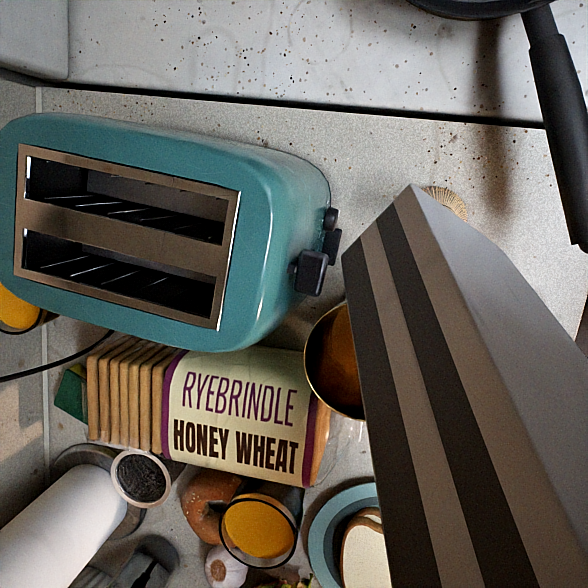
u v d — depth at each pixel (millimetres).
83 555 557
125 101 534
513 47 438
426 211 55
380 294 53
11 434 602
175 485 637
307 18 472
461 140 465
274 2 476
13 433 605
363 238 63
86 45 529
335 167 498
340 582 594
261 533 491
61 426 659
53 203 372
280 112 498
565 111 361
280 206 335
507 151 458
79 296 380
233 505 492
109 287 381
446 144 469
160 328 370
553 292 477
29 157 365
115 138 343
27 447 635
